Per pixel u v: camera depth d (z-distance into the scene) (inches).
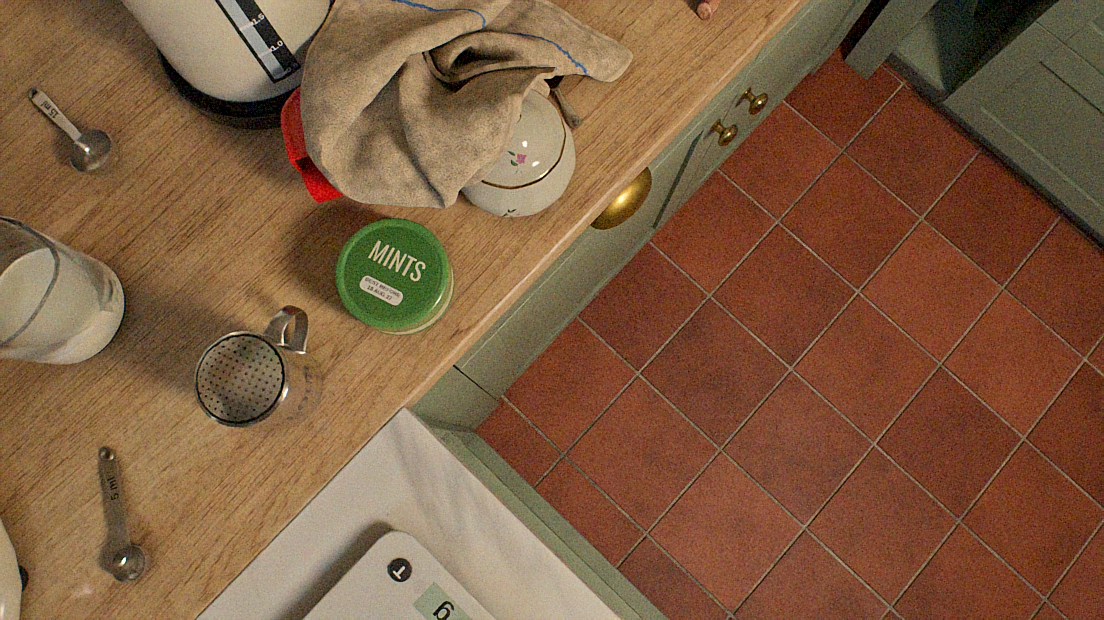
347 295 23.10
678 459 59.13
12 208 25.35
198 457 23.83
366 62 22.05
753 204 63.34
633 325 61.17
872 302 61.89
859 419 59.93
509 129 21.08
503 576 23.26
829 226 63.06
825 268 62.34
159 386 24.25
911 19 56.63
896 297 61.94
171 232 25.26
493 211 23.76
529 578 23.26
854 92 65.50
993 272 62.48
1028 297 62.10
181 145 25.88
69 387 24.20
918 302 61.88
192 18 20.67
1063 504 58.82
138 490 23.60
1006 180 64.11
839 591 57.33
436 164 20.99
